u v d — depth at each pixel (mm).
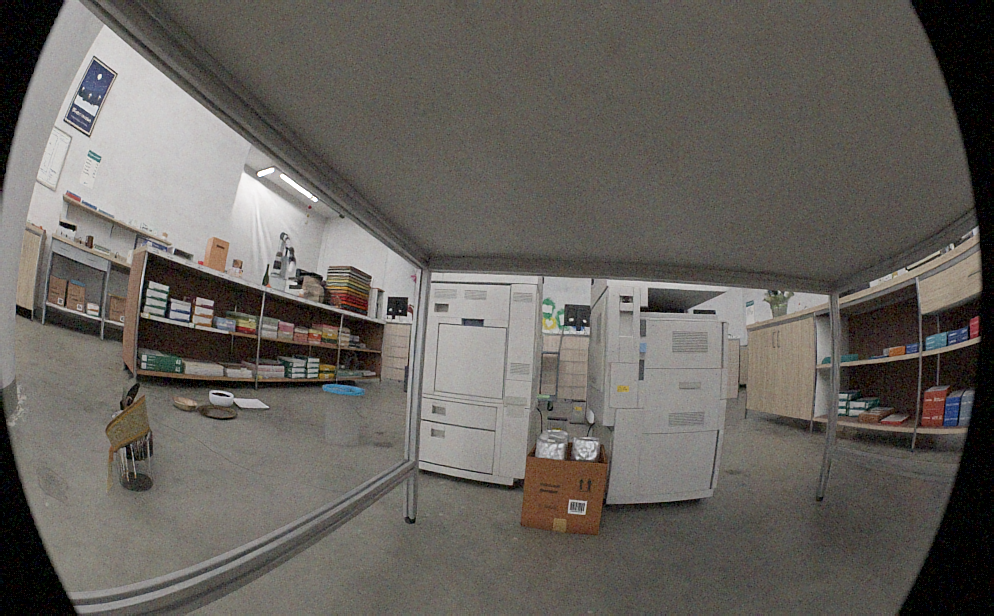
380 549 742
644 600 525
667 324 1159
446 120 411
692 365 1107
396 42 278
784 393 1921
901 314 709
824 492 591
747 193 440
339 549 685
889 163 154
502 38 273
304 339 3152
